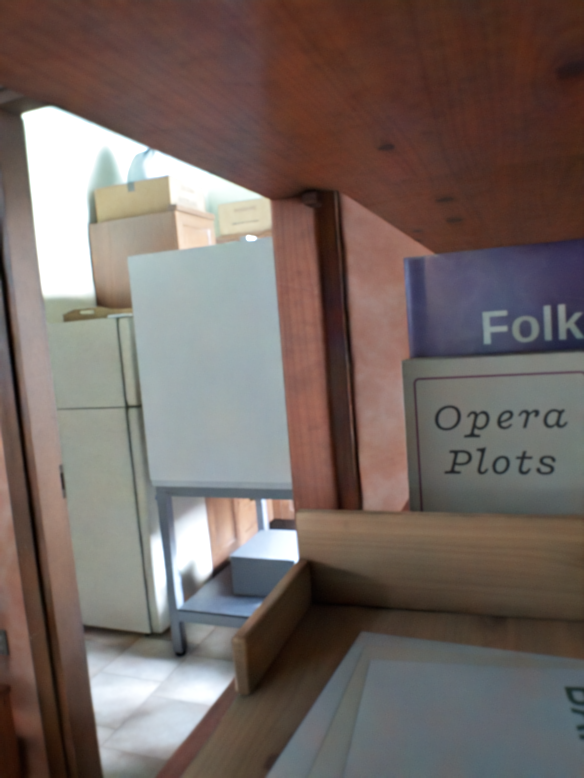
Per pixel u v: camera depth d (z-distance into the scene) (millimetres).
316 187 350
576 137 283
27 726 1803
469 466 426
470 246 1041
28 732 1805
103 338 2890
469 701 252
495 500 422
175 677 2661
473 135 269
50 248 3262
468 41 174
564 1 154
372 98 215
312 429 388
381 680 272
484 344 447
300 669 298
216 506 3646
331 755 230
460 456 427
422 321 461
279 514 4430
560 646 298
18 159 1643
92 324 2902
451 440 428
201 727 267
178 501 3182
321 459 388
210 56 172
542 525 319
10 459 1675
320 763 226
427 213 673
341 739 238
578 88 218
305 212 372
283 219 378
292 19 154
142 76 181
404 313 1270
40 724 1783
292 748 238
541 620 325
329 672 294
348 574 358
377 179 341
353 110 226
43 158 3231
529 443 410
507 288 436
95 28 150
